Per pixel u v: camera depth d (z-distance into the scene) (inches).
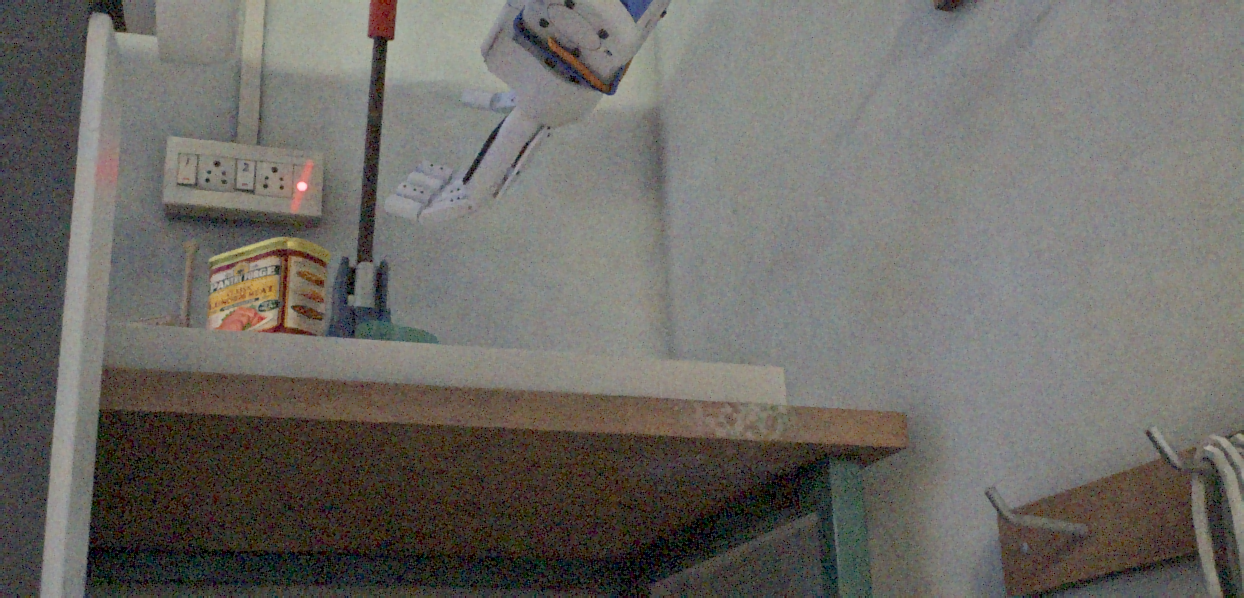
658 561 57.78
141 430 37.88
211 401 36.54
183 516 49.56
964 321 42.37
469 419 38.57
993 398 40.53
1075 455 36.57
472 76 70.67
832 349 51.09
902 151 46.94
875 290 48.13
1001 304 40.46
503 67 38.19
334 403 37.54
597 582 61.65
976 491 41.06
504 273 67.63
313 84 67.77
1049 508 36.37
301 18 68.74
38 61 22.61
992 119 41.63
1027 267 39.31
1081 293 36.81
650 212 71.29
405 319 65.28
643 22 33.76
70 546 22.37
